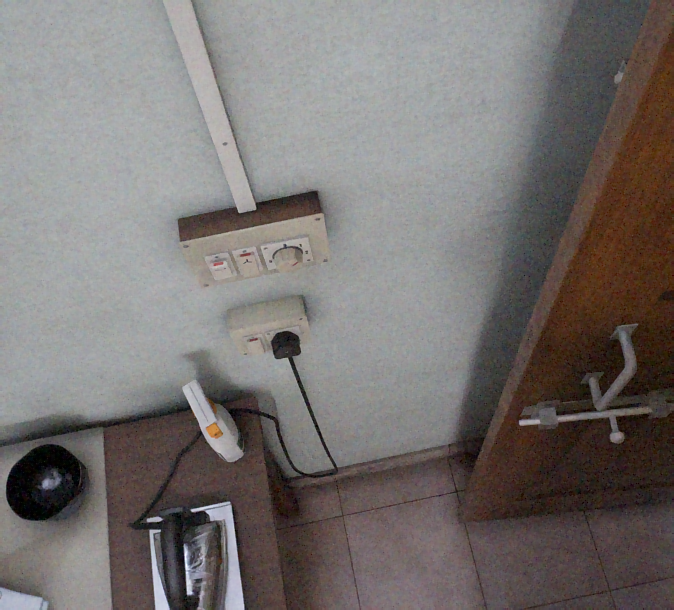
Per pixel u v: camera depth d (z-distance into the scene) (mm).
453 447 1952
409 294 1107
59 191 744
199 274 873
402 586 1908
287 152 758
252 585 1190
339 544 1963
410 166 820
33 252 829
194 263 849
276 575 1194
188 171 755
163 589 1136
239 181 767
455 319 1224
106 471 1287
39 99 632
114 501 1264
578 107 783
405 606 1888
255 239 829
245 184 773
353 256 974
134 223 816
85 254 851
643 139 519
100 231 817
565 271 696
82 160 710
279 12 599
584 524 1939
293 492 2030
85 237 822
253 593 1185
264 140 734
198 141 717
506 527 1950
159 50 610
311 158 774
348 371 1342
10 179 714
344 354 1267
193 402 1093
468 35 661
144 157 723
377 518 1984
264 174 783
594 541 1919
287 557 1959
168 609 1170
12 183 720
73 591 1197
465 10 634
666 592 1857
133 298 962
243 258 845
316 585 1925
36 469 1254
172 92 654
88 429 1313
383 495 2008
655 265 696
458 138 791
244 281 977
